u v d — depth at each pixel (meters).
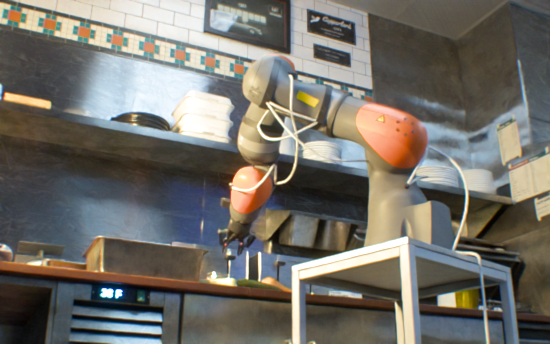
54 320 1.661
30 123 2.498
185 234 2.794
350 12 3.671
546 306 2.992
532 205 3.176
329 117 1.872
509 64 3.527
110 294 1.738
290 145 2.878
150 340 1.760
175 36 3.109
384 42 3.707
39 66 2.760
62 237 2.563
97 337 1.701
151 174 2.819
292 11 3.484
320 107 1.874
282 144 2.851
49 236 2.543
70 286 1.707
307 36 3.470
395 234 1.708
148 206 2.764
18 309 2.016
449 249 1.707
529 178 3.259
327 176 3.009
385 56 3.673
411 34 3.829
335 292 2.567
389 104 3.562
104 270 1.755
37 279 1.694
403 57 3.733
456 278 1.833
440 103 3.739
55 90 2.756
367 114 1.831
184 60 3.087
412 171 1.893
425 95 3.707
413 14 3.750
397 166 1.839
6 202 2.514
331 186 3.130
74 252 2.564
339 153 2.995
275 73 1.875
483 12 3.723
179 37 3.117
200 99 2.734
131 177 2.774
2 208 2.500
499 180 3.457
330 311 2.012
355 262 1.598
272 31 3.369
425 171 3.227
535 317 2.334
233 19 3.285
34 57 2.764
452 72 3.873
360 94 3.497
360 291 1.887
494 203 3.342
